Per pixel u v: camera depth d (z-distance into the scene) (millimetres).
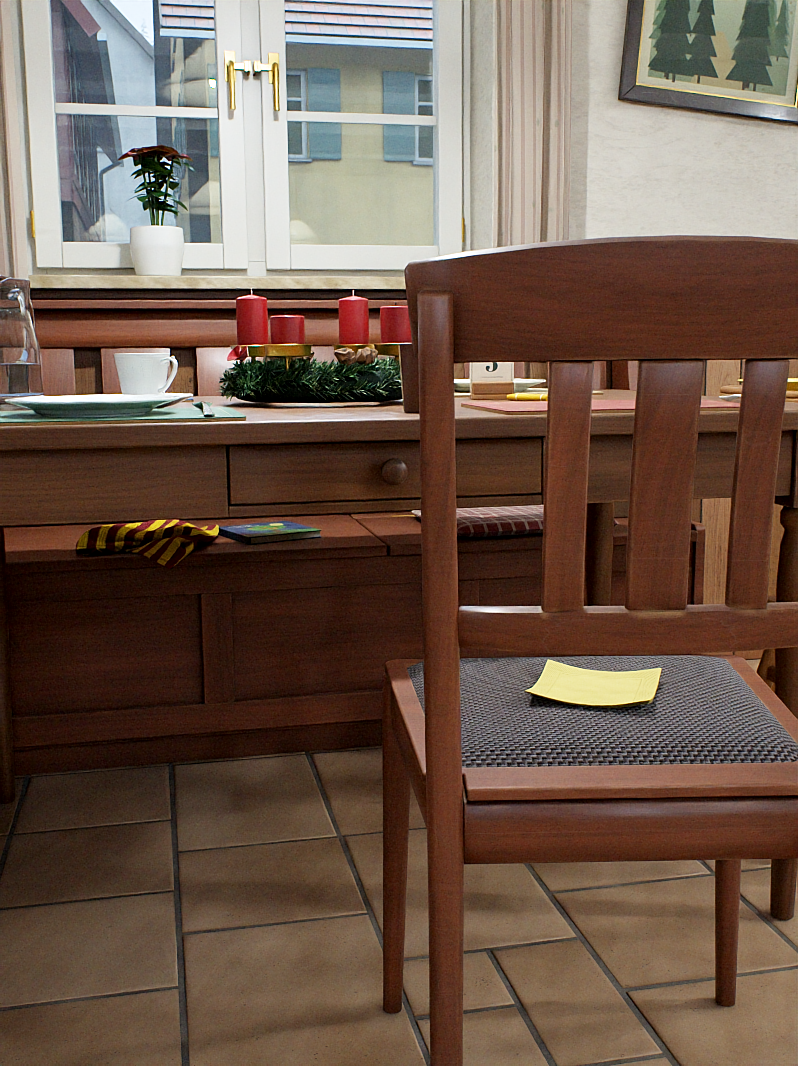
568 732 1069
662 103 2754
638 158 2786
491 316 853
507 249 839
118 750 2299
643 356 855
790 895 1655
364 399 1694
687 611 915
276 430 1351
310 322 2631
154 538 2241
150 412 1469
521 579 2395
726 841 988
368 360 1678
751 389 872
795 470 1541
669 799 986
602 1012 1435
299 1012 1441
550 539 906
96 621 2222
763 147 2850
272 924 1668
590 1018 1423
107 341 2538
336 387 1666
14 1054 1360
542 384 2816
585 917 1676
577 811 981
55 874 1832
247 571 2249
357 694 2336
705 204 2840
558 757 1031
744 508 903
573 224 2777
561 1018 1423
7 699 2094
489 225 2754
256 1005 1458
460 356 870
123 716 2240
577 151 2751
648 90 2741
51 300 2481
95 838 1967
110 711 2234
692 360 858
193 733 2304
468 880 1797
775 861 1655
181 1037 1395
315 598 2307
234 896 1751
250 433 1345
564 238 2675
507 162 2628
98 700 2246
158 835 1977
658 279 833
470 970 1535
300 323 1666
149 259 2573
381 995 1478
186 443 1331
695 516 2957
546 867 1840
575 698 1149
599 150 2762
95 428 1306
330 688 2343
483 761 1028
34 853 1910
